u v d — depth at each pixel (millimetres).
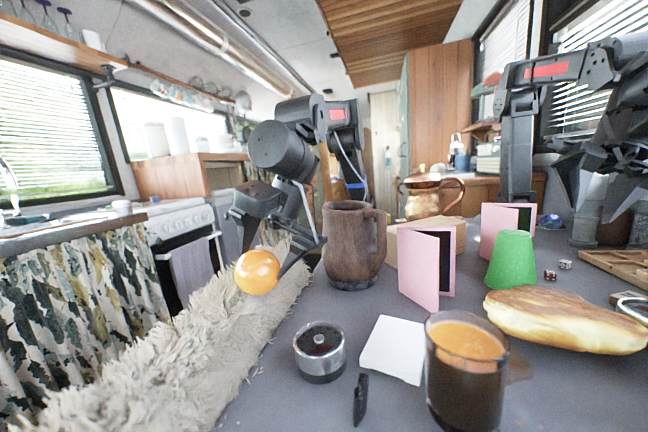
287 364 328
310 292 511
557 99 903
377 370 303
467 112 1663
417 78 1691
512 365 289
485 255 576
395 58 2013
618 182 347
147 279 1083
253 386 300
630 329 262
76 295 840
